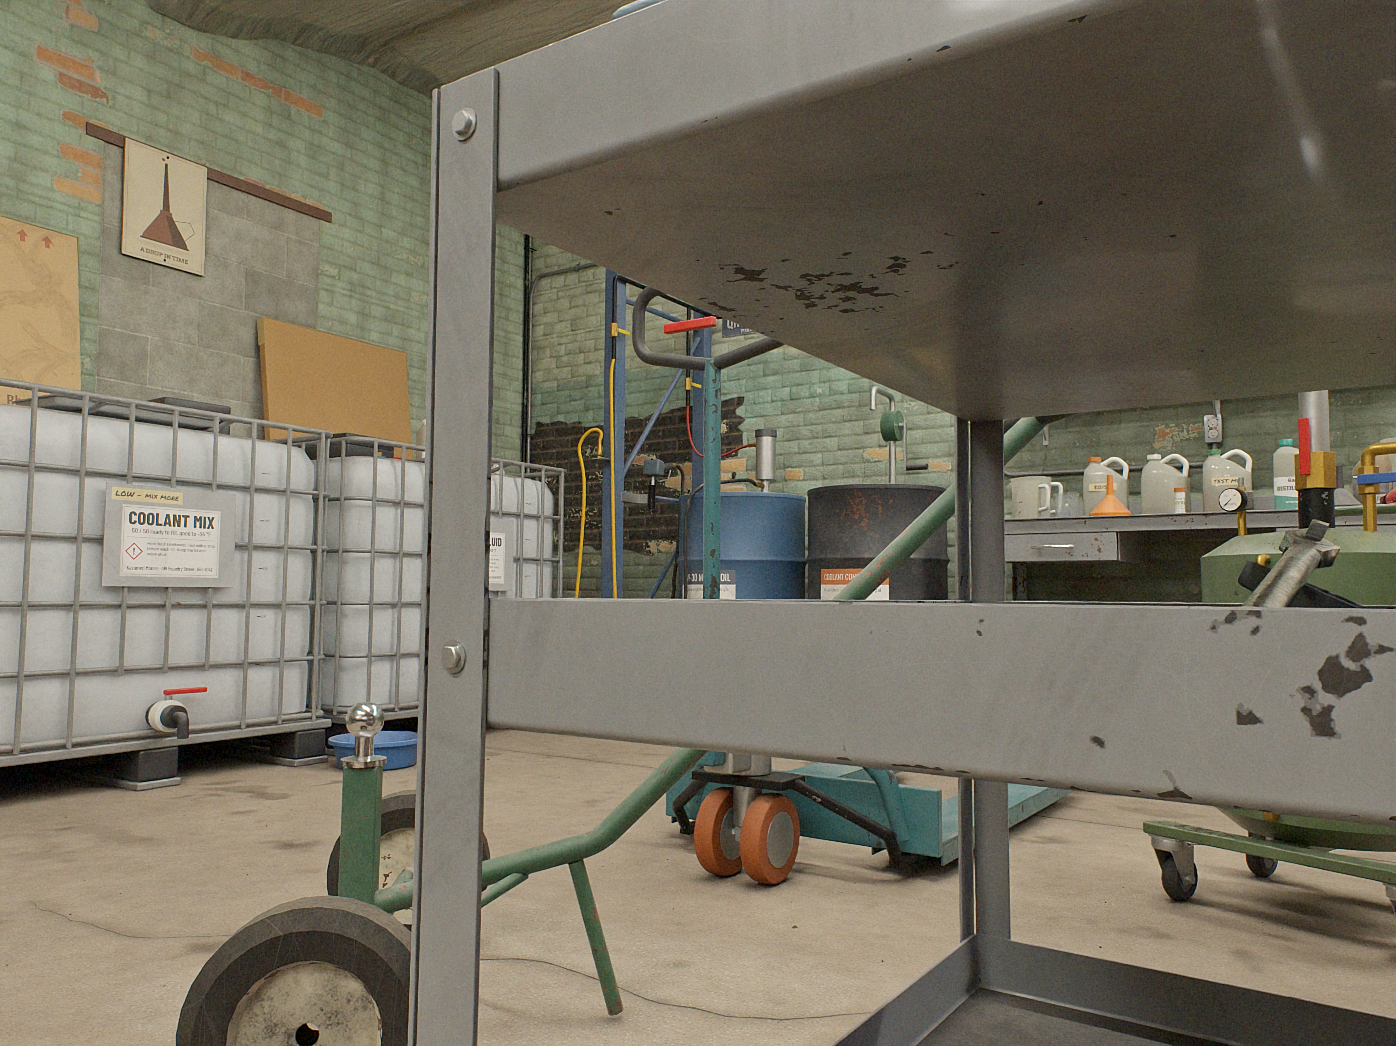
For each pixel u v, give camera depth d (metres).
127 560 3.075
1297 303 0.751
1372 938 1.850
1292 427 3.959
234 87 4.645
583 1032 1.403
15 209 3.901
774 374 5.227
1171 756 0.351
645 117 0.492
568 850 1.435
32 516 2.905
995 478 1.242
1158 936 1.833
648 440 5.647
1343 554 1.844
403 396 5.273
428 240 5.543
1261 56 0.413
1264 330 0.825
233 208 4.621
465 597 0.534
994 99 0.447
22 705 2.872
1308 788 0.329
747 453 5.288
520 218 0.590
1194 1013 1.091
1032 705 0.377
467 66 5.317
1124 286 0.710
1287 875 2.258
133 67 4.282
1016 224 0.594
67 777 3.325
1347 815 0.324
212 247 4.532
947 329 0.824
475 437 0.537
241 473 3.417
